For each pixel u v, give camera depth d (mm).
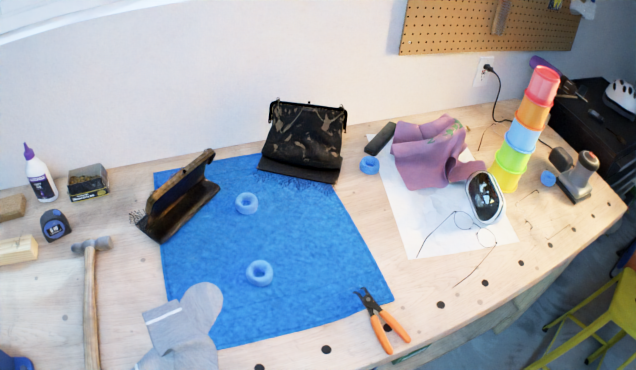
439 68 1091
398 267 727
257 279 658
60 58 661
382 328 603
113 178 850
